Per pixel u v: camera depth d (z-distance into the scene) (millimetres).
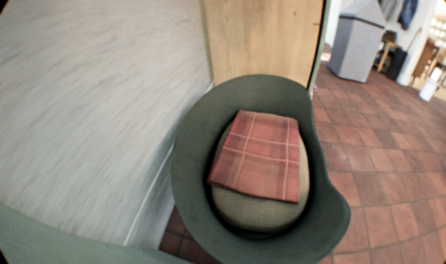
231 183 414
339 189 421
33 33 60
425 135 493
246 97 681
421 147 441
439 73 1465
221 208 376
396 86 1074
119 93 233
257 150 499
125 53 226
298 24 460
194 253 331
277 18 467
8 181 50
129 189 273
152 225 325
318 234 209
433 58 1185
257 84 653
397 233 234
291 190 374
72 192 142
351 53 930
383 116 686
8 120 55
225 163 469
